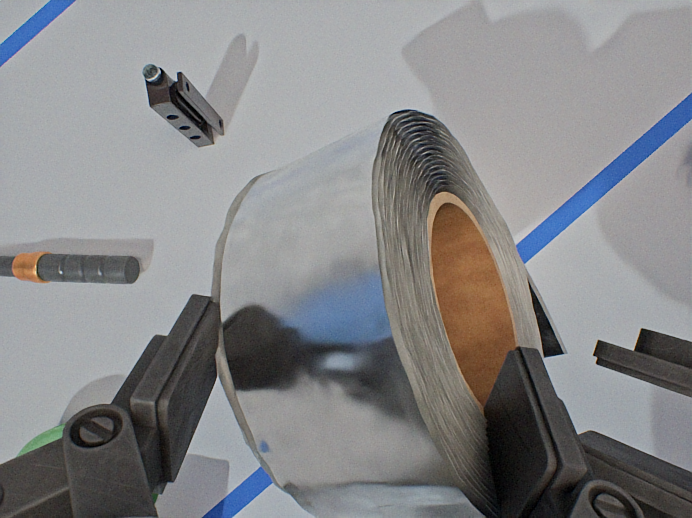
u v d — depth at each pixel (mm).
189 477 436
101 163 459
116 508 82
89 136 461
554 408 114
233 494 432
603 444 142
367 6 455
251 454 434
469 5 450
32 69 469
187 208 452
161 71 361
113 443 92
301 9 459
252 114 454
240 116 455
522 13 447
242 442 435
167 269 449
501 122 442
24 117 466
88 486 84
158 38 464
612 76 439
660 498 121
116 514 81
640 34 440
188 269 448
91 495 83
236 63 458
